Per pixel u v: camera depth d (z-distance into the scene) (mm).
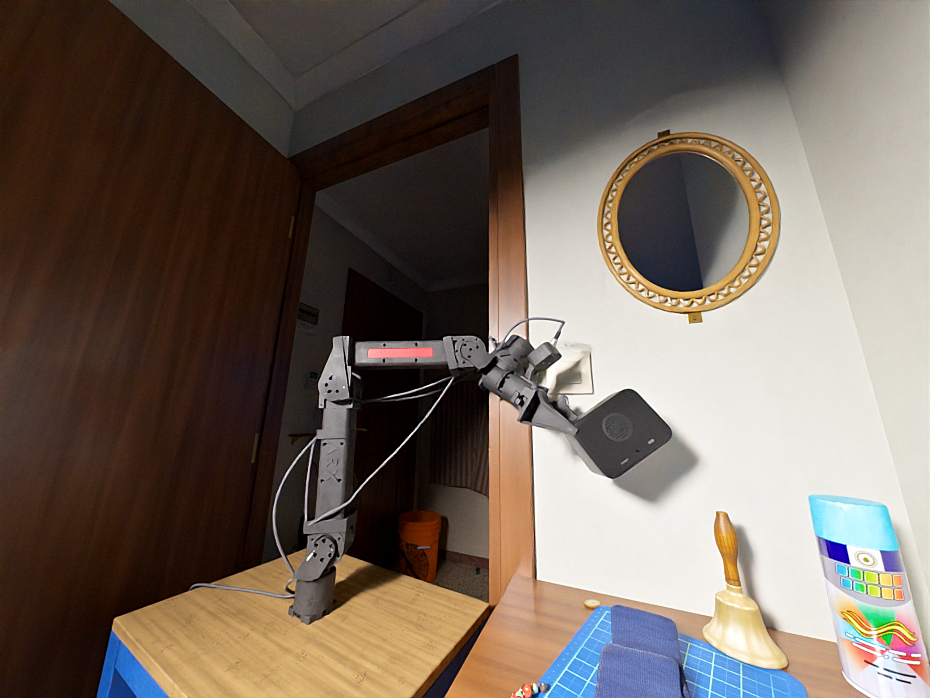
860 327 465
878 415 443
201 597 528
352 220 2117
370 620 480
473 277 2915
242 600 523
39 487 565
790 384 490
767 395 498
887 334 423
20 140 569
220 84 1034
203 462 816
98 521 631
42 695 549
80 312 628
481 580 2167
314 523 499
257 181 1012
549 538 579
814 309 498
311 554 485
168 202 781
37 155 587
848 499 372
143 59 749
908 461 406
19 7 574
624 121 701
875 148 417
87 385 631
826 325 488
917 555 401
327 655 406
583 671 347
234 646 417
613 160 691
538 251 717
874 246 431
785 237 534
